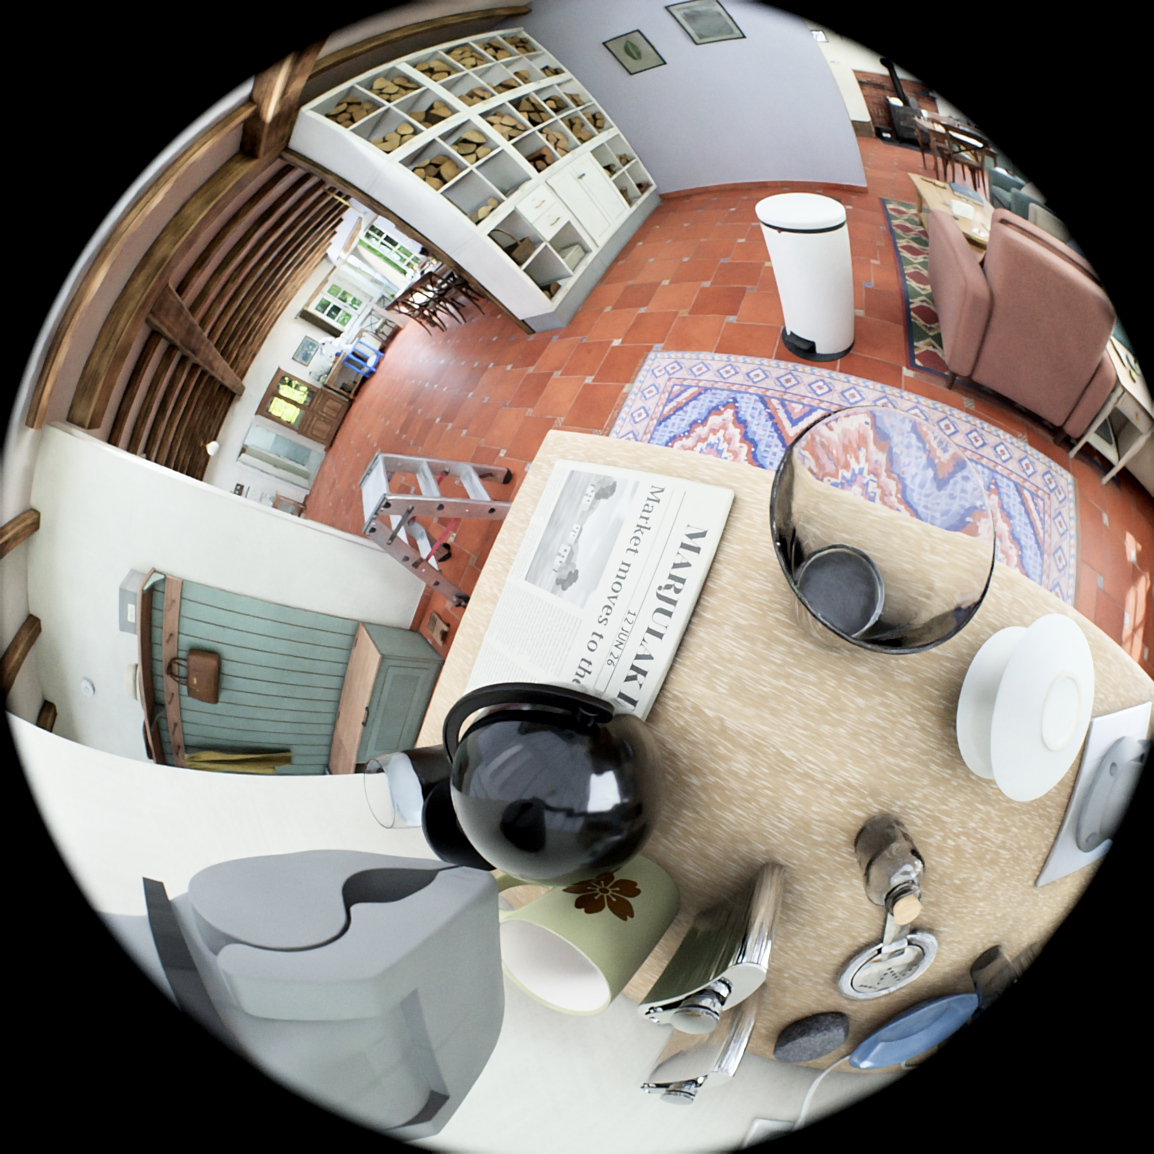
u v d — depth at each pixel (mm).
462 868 104
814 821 167
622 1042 110
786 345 1222
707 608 255
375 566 1803
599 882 184
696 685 245
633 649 272
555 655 311
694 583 257
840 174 885
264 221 920
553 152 1231
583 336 2017
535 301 1922
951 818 102
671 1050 77
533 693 172
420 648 1924
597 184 1589
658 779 171
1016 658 72
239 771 1232
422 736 405
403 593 2007
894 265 871
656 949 183
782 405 1199
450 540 2199
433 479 1493
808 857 158
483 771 153
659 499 290
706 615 254
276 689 1431
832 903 130
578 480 345
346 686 1755
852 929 108
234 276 1213
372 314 5478
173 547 828
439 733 387
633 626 277
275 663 1406
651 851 223
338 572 1631
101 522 419
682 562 267
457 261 1629
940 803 113
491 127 852
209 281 877
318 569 1531
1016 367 348
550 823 135
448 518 2278
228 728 1176
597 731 168
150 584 666
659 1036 118
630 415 1619
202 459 3532
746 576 244
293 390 4934
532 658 324
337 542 1577
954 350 562
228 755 1100
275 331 4114
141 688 586
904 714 154
